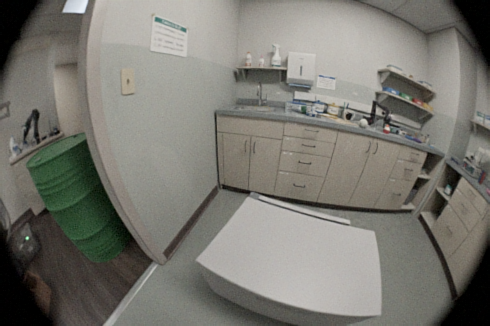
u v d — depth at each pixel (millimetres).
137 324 318
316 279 364
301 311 299
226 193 1597
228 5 1004
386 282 508
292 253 477
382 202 1107
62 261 367
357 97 1303
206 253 470
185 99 872
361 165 1062
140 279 616
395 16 636
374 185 1080
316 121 1044
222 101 1400
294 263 437
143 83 541
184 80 816
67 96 1762
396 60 921
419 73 820
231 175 1499
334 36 1106
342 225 580
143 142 620
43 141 640
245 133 1271
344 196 1223
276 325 460
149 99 602
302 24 1155
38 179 252
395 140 860
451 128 515
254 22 1283
